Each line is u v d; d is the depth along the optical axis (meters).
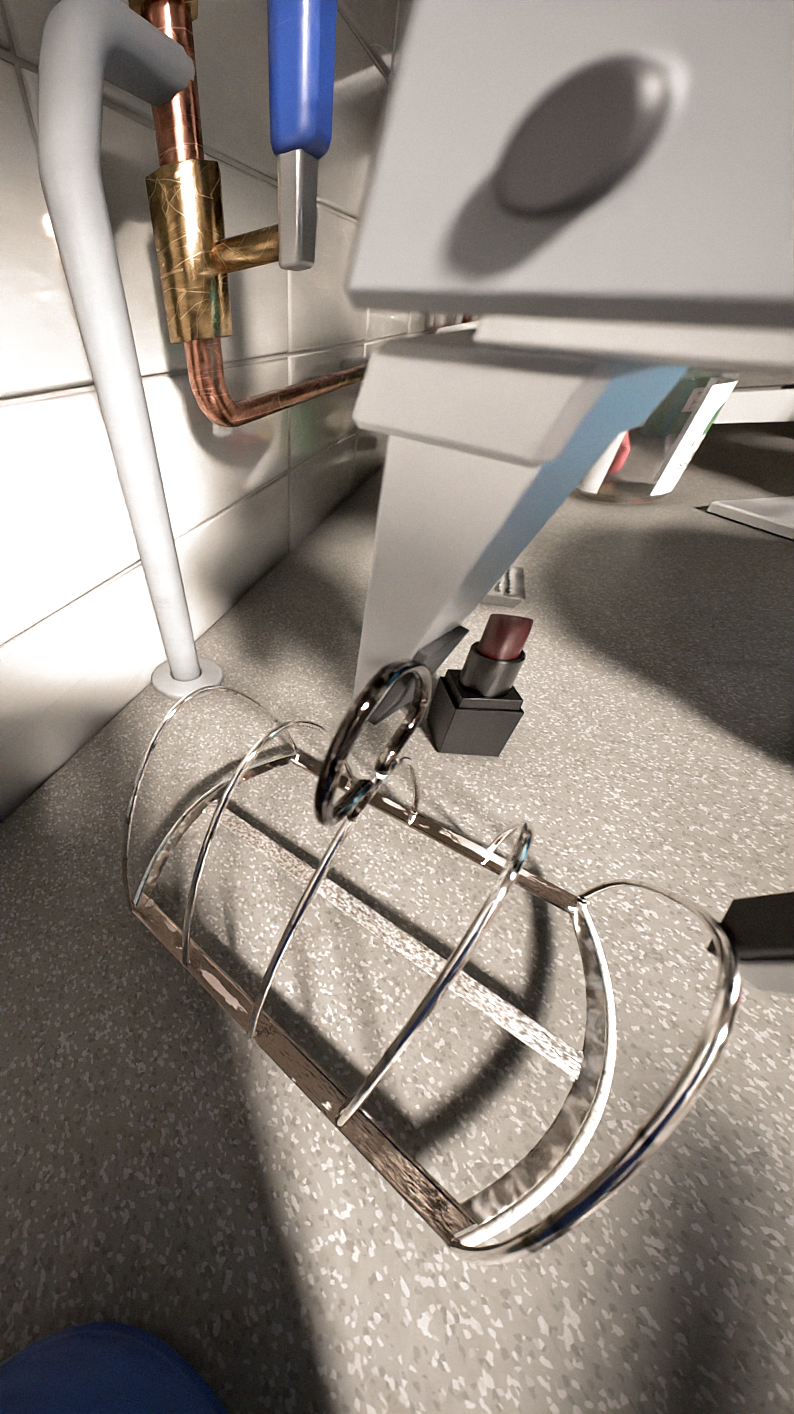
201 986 0.131
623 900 0.137
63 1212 0.098
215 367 0.189
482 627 0.268
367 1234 0.091
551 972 0.124
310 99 0.124
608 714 0.200
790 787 0.162
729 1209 0.089
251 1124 0.106
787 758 0.172
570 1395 0.076
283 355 0.314
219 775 0.196
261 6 0.203
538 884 0.135
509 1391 0.076
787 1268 0.083
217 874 0.158
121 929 0.146
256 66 0.210
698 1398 0.074
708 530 0.342
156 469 0.172
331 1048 0.116
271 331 0.287
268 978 0.095
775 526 0.322
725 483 0.421
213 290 0.168
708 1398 0.074
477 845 0.147
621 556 0.323
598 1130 0.100
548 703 0.210
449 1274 0.087
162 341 0.206
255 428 0.304
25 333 0.150
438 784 0.179
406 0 0.324
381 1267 0.088
